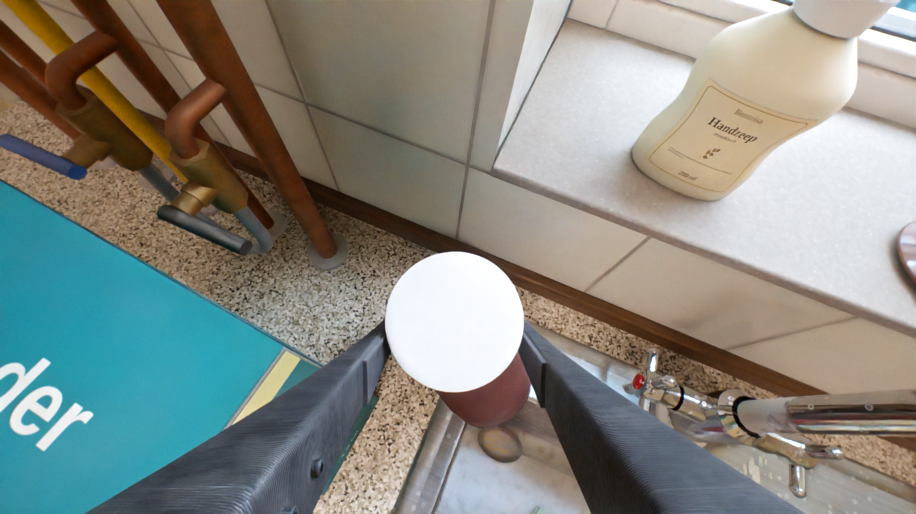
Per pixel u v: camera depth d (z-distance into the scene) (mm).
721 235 238
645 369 309
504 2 168
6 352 106
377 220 398
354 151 326
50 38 235
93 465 95
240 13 241
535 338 99
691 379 365
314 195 410
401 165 314
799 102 176
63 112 199
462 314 99
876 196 264
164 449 98
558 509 449
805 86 171
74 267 119
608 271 322
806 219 250
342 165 356
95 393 102
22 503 90
